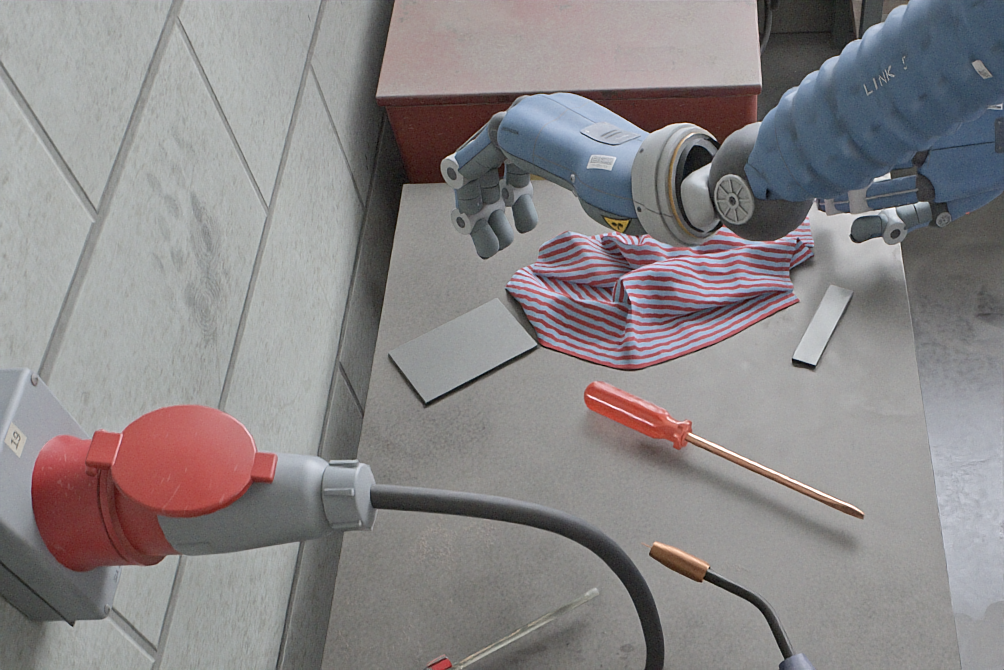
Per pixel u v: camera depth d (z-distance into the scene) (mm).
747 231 784
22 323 665
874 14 2191
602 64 1280
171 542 618
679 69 1273
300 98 1131
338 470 620
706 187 784
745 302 1182
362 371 1308
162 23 847
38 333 681
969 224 2449
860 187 735
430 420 1114
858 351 1146
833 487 1063
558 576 1021
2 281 648
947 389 2221
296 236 1110
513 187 985
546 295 1160
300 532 625
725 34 1303
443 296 1197
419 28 1321
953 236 2432
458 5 1342
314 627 1131
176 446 600
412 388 1135
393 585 1020
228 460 603
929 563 1019
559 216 1254
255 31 1023
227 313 947
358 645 990
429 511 639
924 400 2208
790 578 1014
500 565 1028
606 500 1061
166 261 844
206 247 911
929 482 1063
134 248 797
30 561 604
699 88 1259
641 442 1094
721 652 979
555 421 1110
